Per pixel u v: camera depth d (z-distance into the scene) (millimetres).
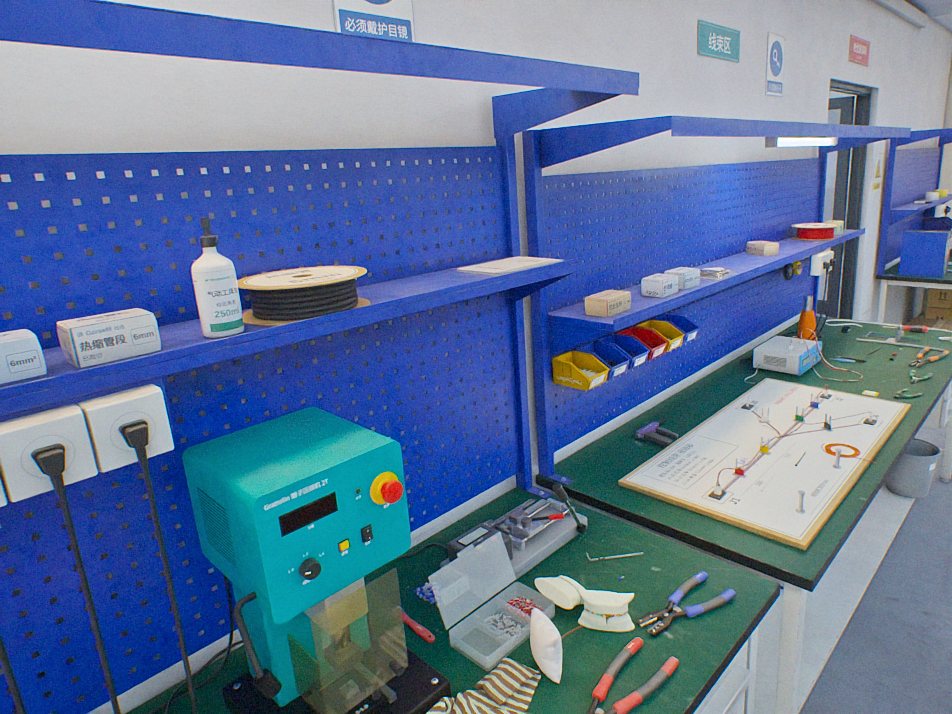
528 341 1791
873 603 2371
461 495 1608
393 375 1395
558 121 1758
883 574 2530
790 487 1686
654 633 1198
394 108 1356
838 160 4221
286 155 1145
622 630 1218
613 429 2195
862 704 1941
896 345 2904
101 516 1001
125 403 759
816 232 2927
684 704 1048
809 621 2082
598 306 1675
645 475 1798
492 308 1599
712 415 2193
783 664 1462
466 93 1499
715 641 1181
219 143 1100
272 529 833
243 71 1113
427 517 1530
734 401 2307
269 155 1122
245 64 1114
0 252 864
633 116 2027
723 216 2506
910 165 4788
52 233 941
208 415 1105
